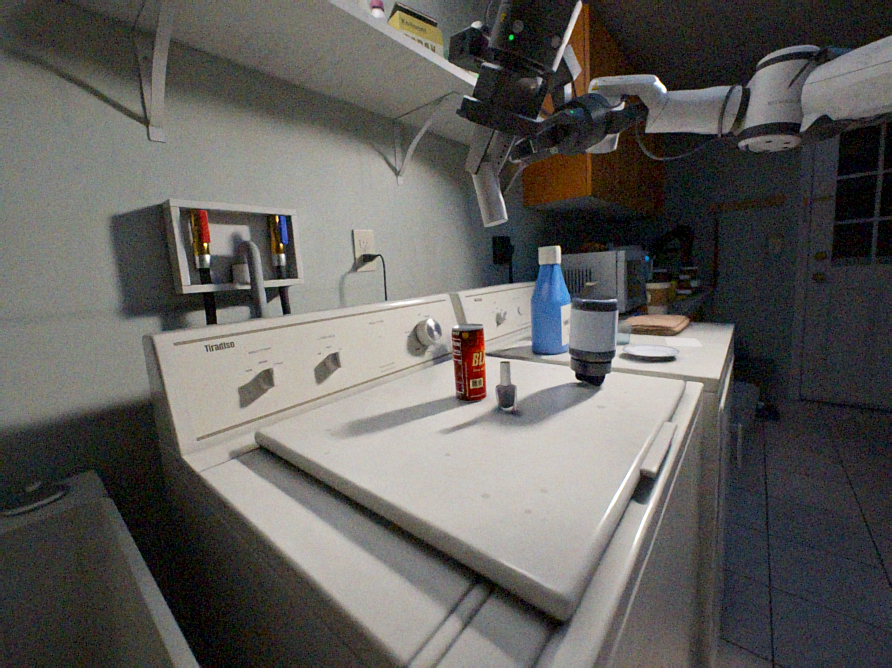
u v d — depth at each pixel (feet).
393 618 0.840
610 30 6.070
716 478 2.417
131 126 2.125
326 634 0.938
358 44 2.402
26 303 1.840
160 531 2.292
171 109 2.266
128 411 2.155
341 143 3.193
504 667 0.723
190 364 1.822
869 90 1.535
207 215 2.398
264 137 2.696
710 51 6.898
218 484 1.450
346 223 3.257
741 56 7.150
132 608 1.320
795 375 9.068
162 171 2.242
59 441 1.943
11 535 1.536
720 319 9.923
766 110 1.842
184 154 2.325
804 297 8.779
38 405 1.882
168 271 2.281
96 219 2.025
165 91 2.241
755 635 3.640
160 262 2.249
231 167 2.534
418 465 1.345
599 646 0.758
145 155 2.178
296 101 2.873
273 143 2.747
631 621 0.961
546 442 1.455
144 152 2.174
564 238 6.959
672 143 10.076
